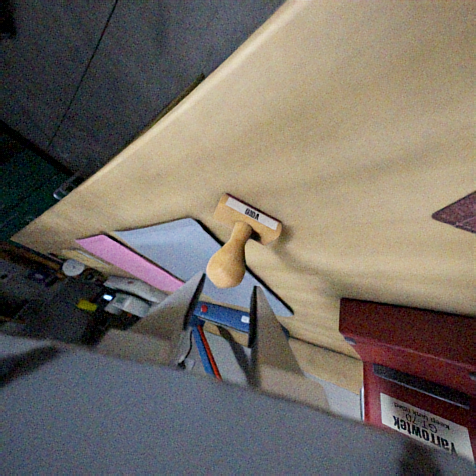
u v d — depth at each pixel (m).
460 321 0.202
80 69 1.211
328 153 0.119
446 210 0.123
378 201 0.134
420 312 0.219
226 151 0.143
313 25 0.083
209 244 0.258
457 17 0.072
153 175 0.199
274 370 0.071
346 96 0.096
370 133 0.105
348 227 0.161
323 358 0.563
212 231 0.251
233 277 0.148
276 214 0.179
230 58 0.112
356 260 0.193
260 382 0.068
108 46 1.048
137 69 1.078
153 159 0.180
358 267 0.201
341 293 0.261
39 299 2.430
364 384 0.302
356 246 0.177
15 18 1.130
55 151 2.042
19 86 1.510
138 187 0.229
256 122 0.119
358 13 0.078
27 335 2.123
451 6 0.071
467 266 0.154
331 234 0.175
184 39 0.900
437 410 0.256
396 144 0.105
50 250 0.994
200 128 0.136
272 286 0.333
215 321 0.662
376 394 0.288
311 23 0.083
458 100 0.087
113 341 0.070
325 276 0.240
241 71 0.103
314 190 0.143
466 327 0.198
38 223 0.576
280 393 0.066
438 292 0.190
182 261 0.350
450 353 0.194
